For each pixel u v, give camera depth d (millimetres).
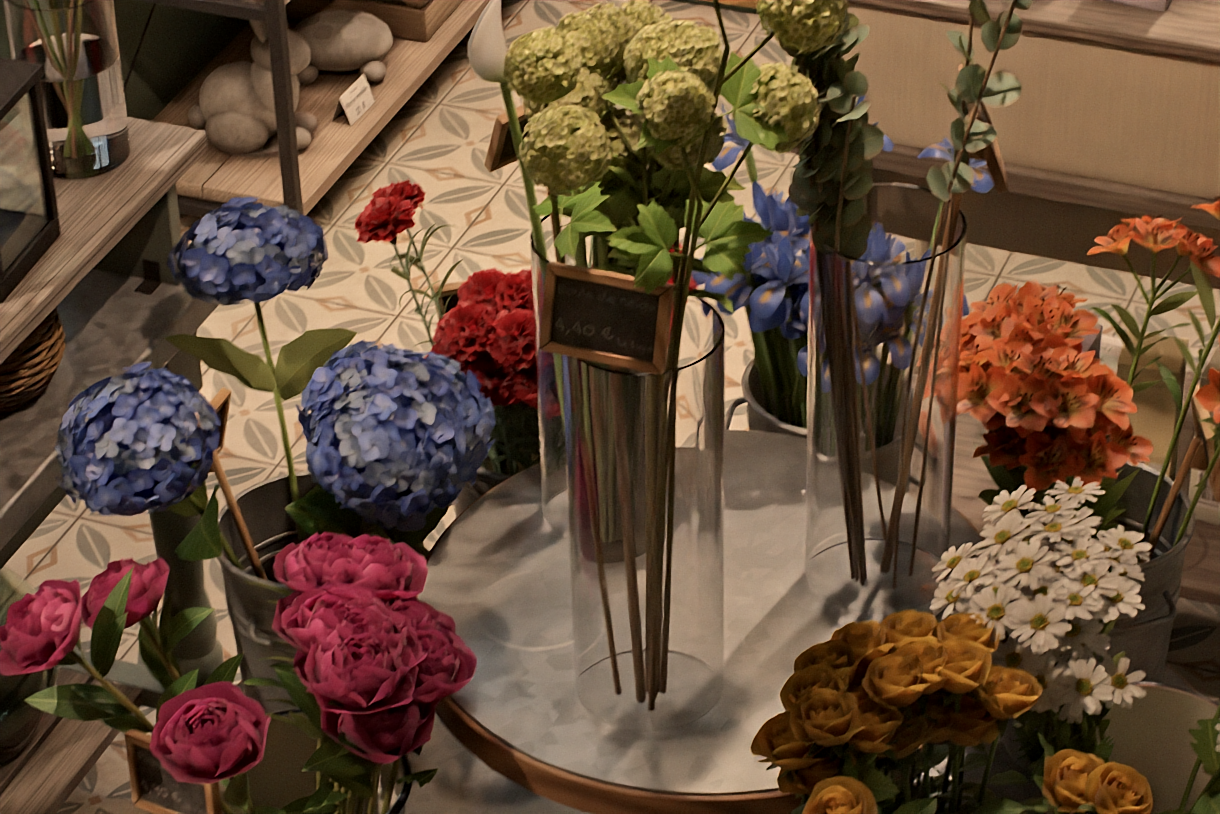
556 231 2759
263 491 3445
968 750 3535
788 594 3219
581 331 2770
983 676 2845
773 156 5165
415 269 4915
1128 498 3459
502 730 3060
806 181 2948
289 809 3031
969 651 2857
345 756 3007
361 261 4937
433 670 3001
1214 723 2965
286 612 3018
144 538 4378
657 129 2604
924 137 3638
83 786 3970
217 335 4779
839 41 2848
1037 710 2922
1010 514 3003
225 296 3338
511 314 3354
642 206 2714
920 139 3641
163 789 3041
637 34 2762
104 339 3440
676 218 2853
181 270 3402
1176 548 3314
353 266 4926
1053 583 2948
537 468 3402
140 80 5092
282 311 4828
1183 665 4111
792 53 2867
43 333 3307
